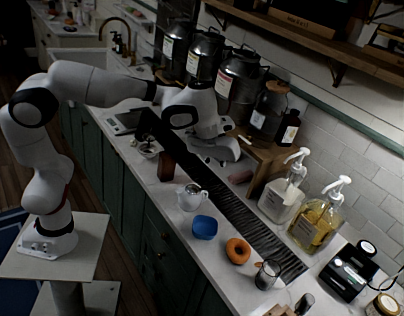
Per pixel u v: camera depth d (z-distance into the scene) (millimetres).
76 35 2779
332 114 1160
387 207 1081
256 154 1211
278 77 1364
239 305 925
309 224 1081
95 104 804
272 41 1355
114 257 1949
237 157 963
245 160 1594
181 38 1517
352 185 1172
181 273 1274
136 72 2291
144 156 1389
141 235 1596
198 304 1207
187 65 1466
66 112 2423
